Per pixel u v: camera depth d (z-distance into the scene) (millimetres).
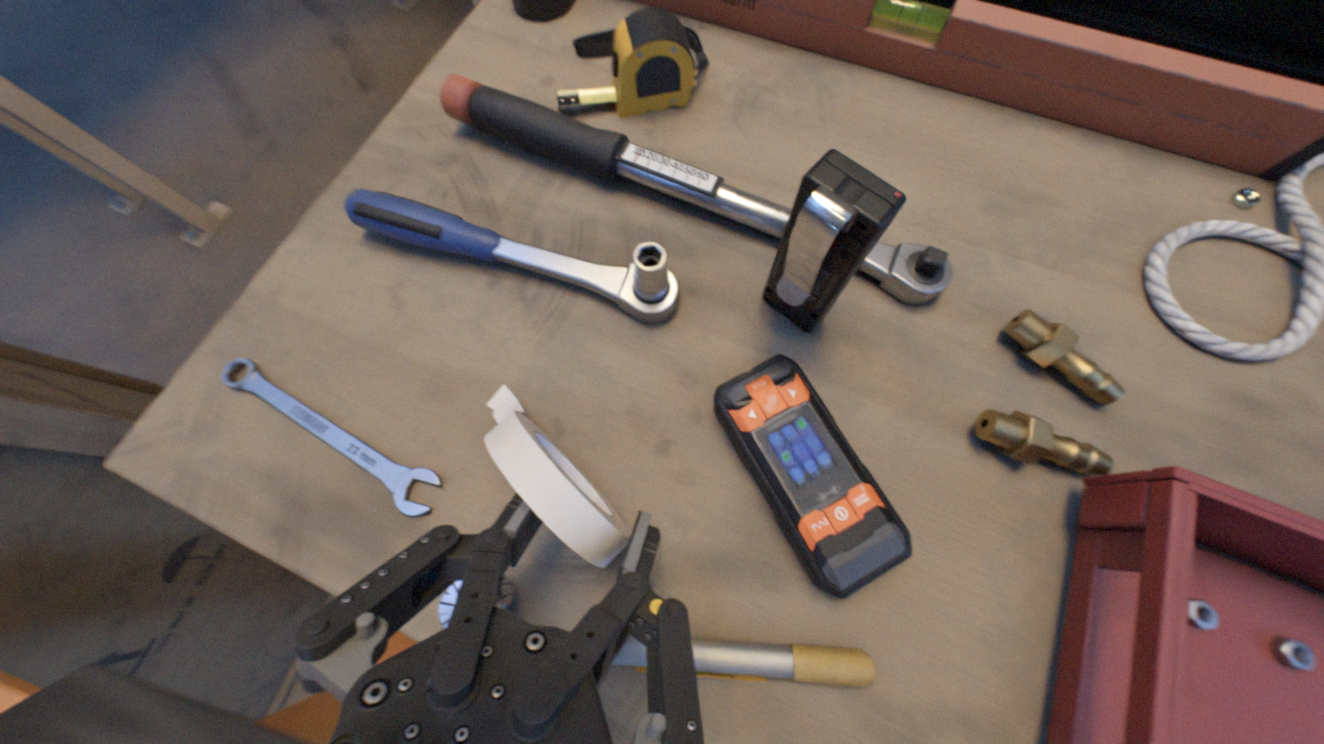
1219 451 291
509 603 257
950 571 272
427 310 337
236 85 1520
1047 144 373
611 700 255
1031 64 353
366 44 1569
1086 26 1416
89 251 1319
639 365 319
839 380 312
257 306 341
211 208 1349
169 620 680
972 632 261
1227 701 238
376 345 329
